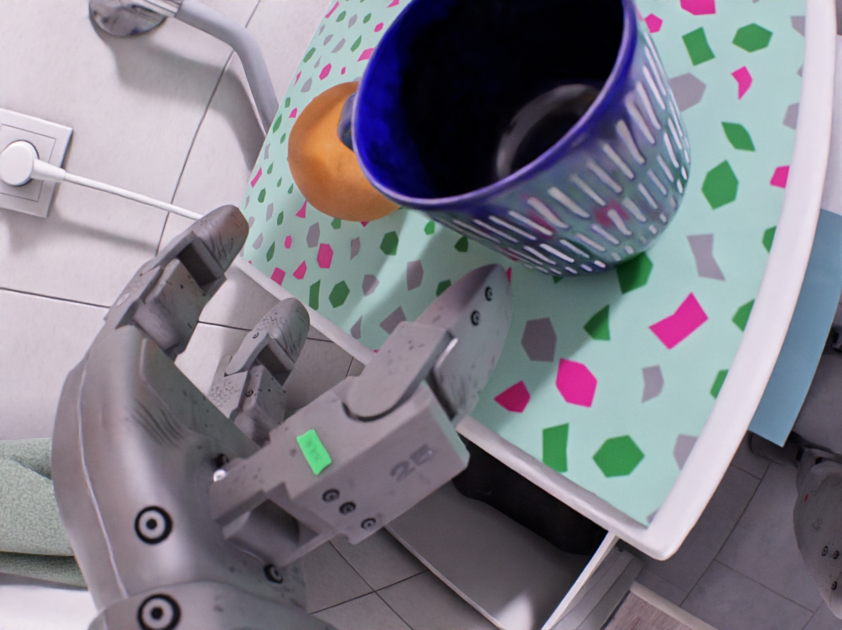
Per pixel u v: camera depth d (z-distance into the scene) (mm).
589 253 122
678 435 125
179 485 77
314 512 83
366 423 87
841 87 200
